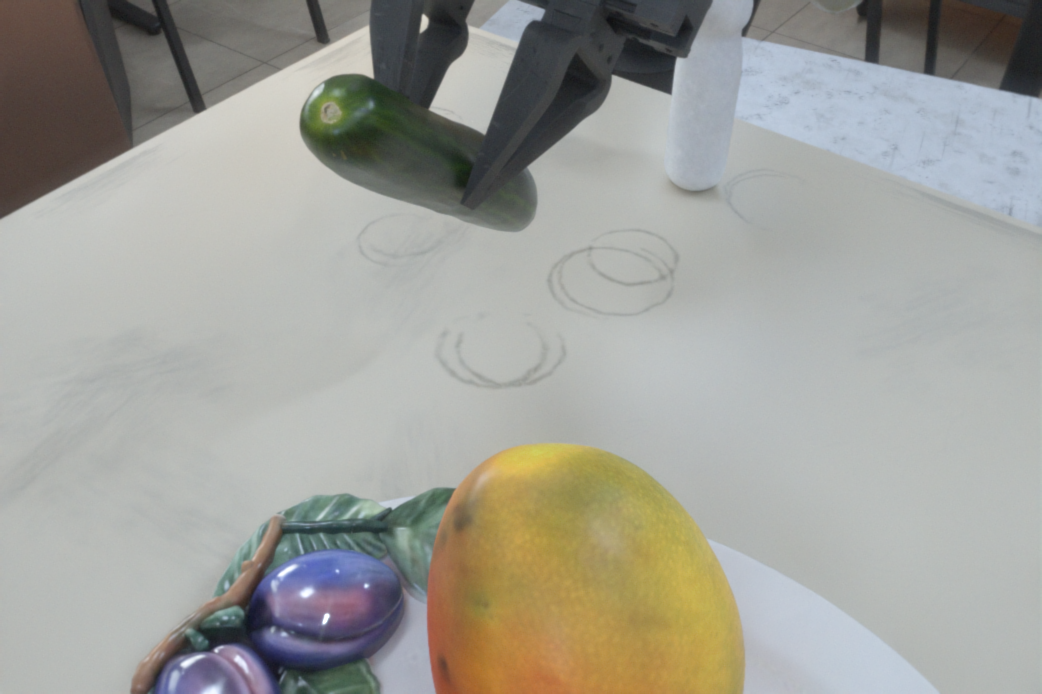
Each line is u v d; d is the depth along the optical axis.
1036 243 0.680
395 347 0.598
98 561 0.484
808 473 0.529
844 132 1.036
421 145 0.362
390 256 0.662
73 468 0.527
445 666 0.341
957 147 1.018
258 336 0.604
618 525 0.327
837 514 0.509
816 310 0.626
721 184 0.728
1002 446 0.544
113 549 0.489
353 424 0.552
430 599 0.353
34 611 0.463
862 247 0.674
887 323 0.618
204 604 0.425
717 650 0.337
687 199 0.713
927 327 0.615
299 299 0.629
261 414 0.557
